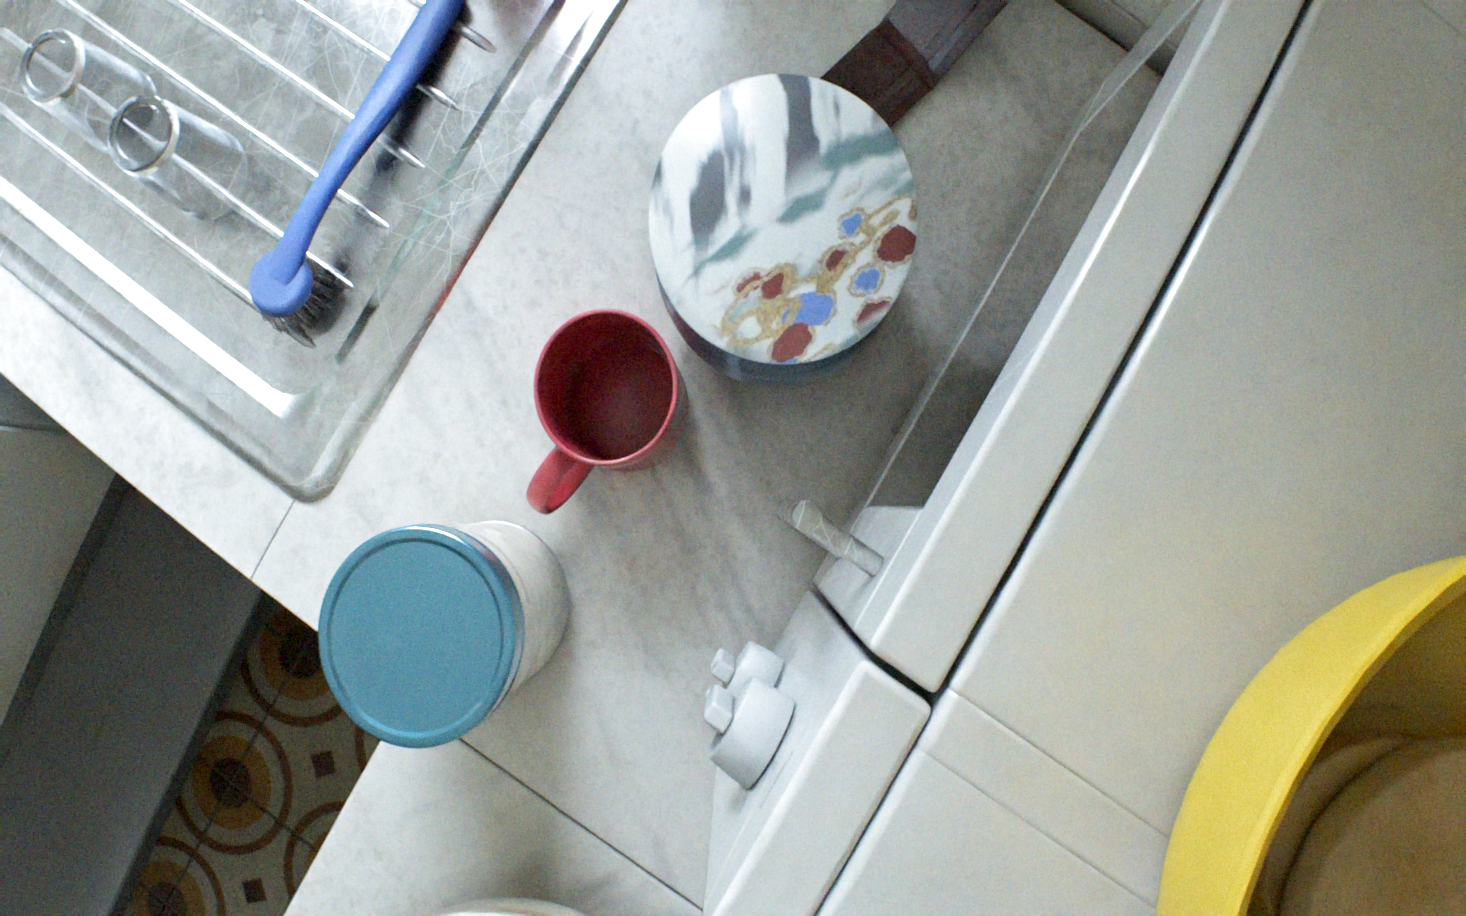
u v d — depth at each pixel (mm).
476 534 473
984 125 588
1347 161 313
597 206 585
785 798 305
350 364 578
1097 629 305
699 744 569
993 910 300
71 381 579
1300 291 311
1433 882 259
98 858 1194
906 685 317
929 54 578
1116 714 304
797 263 453
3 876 1191
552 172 586
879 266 457
